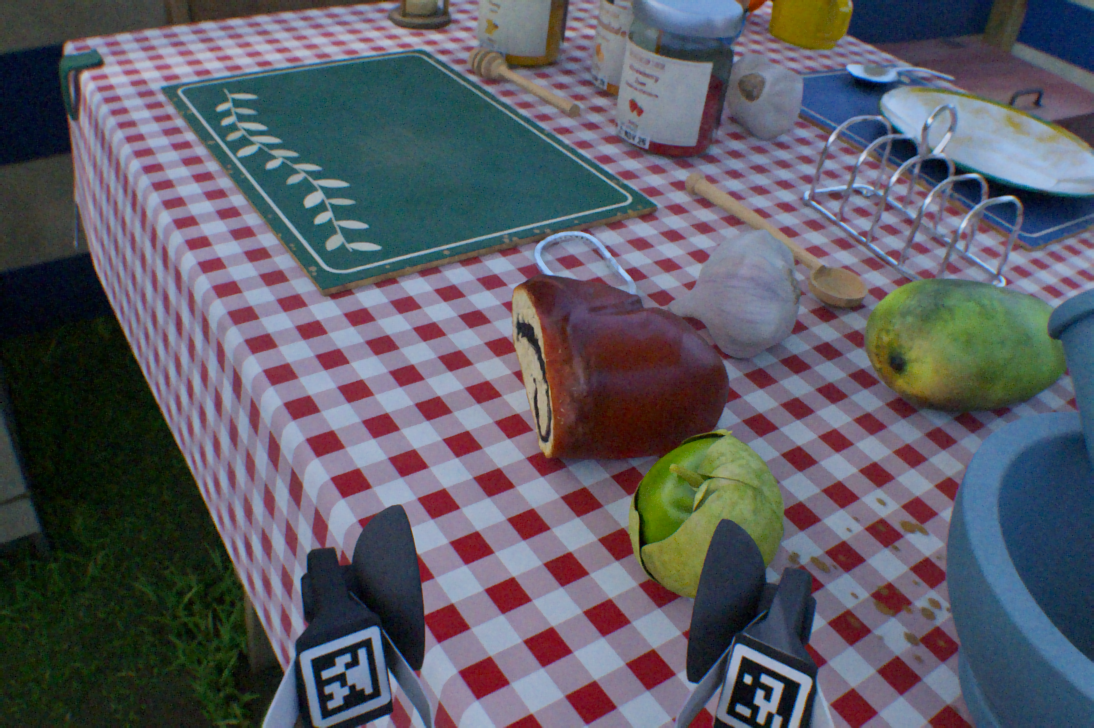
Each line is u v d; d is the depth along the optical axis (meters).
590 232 0.534
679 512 0.306
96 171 0.639
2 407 1.019
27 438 1.354
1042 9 2.552
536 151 0.604
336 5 1.142
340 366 0.411
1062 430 0.306
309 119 0.610
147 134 0.582
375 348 0.424
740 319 0.417
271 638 0.453
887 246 0.566
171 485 1.319
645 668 0.300
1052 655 0.226
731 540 0.208
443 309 0.455
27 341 1.542
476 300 0.465
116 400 1.450
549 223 0.527
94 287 1.508
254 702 1.055
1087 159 0.699
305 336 0.426
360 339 0.428
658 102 0.601
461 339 0.437
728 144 0.666
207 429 0.479
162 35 0.738
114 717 1.009
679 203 0.578
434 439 0.380
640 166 0.616
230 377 0.430
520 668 0.296
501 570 0.328
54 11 1.228
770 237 0.444
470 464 0.370
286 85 0.656
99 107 0.617
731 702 0.185
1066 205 0.652
